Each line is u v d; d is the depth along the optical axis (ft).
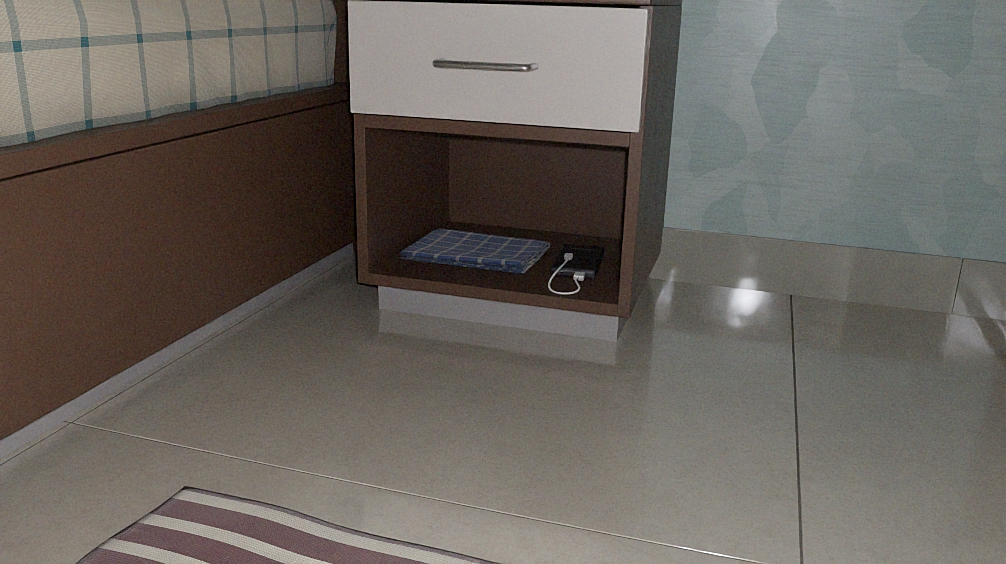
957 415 3.391
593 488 2.826
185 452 2.969
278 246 4.181
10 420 2.709
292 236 4.299
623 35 3.469
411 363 3.750
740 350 3.987
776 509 2.729
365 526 2.588
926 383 3.680
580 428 3.222
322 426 3.181
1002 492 2.844
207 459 2.930
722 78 4.574
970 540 2.580
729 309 4.519
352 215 4.920
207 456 2.949
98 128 3.077
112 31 3.073
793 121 4.530
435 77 3.763
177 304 3.475
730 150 4.675
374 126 3.987
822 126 4.494
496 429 3.197
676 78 4.646
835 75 4.399
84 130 3.028
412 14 3.708
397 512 2.664
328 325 4.151
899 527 2.642
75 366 2.962
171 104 3.478
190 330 3.580
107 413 3.223
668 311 4.466
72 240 2.881
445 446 3.066
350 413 3.287
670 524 2.639
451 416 3.287
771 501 2.773
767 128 4.581
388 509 2.678
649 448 3.089
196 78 3.570
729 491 2.826
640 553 2.495
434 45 3.721
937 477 2.933
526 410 3.352
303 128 4.274
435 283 4.139
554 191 5.005
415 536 2.547
